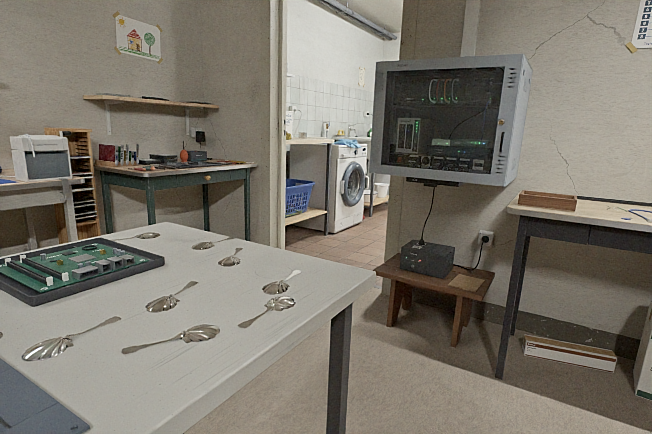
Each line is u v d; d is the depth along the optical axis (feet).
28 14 6.339
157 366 1.352
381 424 4.438
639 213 4.671
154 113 8.522
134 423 1.095
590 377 5.459
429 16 6.539
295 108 12.526
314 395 4.873
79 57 7.079
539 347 5.833
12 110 6.350
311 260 2.485
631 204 5.265
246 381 1.407
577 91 5.676
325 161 11.856
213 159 9.425
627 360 5.913
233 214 9.798
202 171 7.592
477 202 6.686
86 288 1.918
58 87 6.865
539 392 5.098
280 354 1.572
